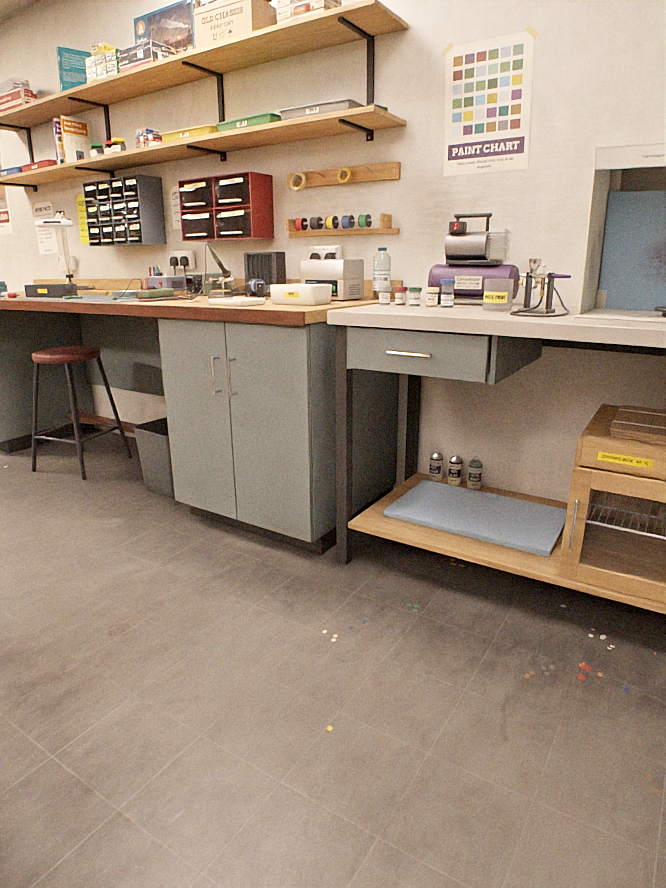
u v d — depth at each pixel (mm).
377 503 2027
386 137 2043
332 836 993
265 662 1452
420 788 1088
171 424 2134
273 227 2410
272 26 1899
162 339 2037
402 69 1943
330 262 2004
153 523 2237
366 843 979
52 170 2767
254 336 1798
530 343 1747
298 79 2168
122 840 979
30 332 3059
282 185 2338
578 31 1628
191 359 1982
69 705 1298
